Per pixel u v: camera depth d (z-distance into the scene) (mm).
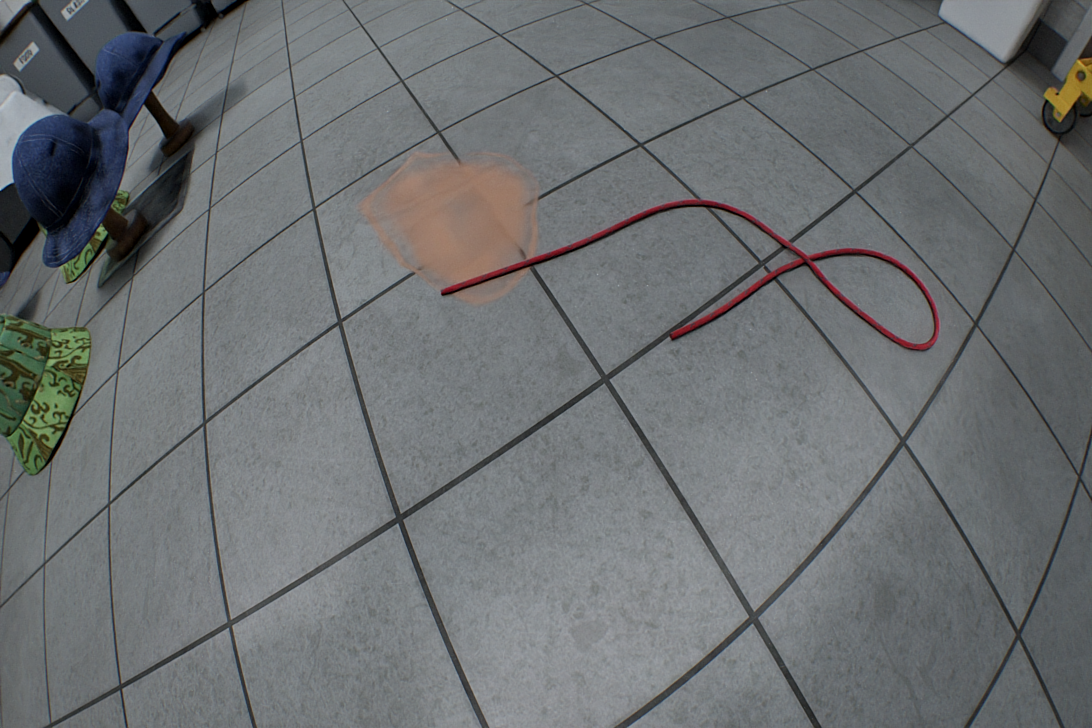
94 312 503
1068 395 236
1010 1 439
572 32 604
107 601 281
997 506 220
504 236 407
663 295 354
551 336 350
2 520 341
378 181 482
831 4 631
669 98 486
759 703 210
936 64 518
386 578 279
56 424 380
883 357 298
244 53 927
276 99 683
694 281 356
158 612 275
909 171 392
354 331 382
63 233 409
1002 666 167
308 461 328
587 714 225
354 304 397
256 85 756
